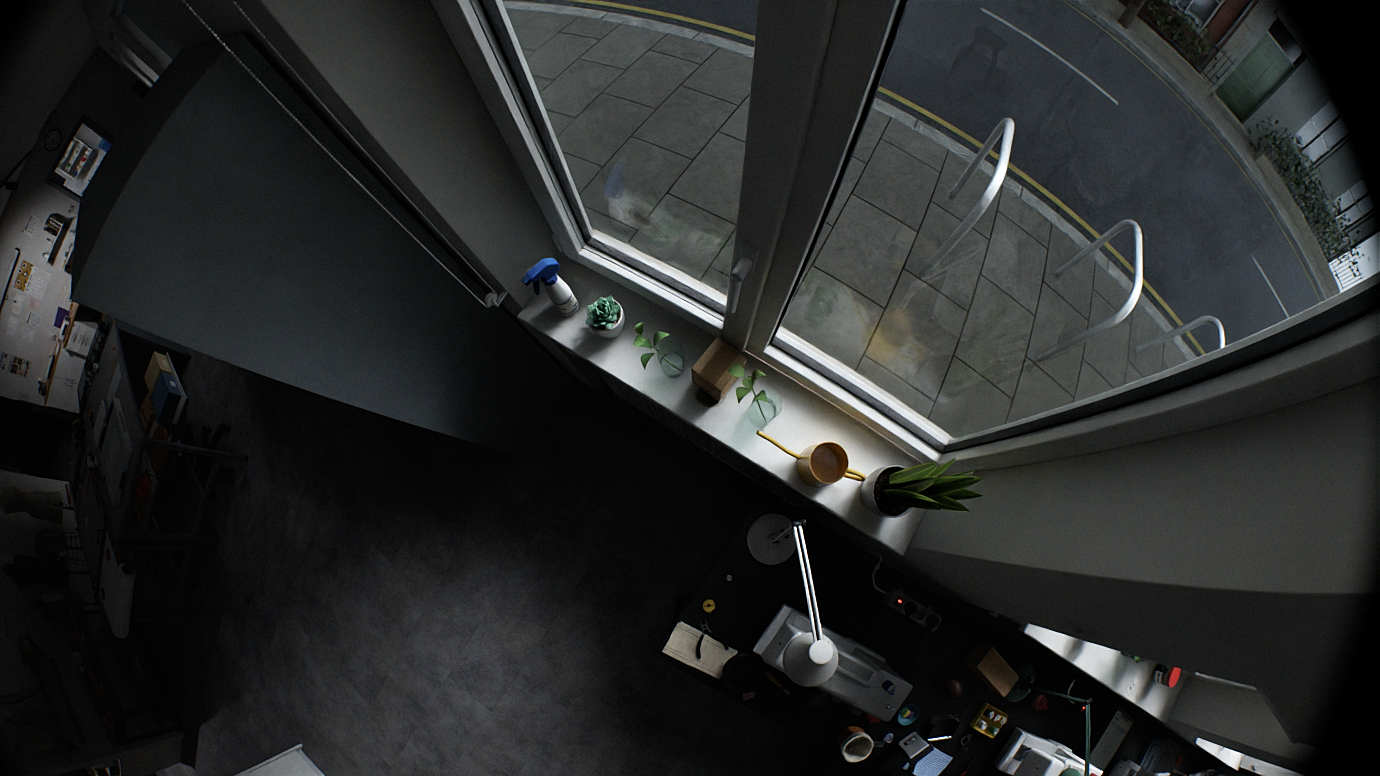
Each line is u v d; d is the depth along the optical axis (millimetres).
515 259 1035
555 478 2106
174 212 359
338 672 2000
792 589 1216
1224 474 205
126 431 1472
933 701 1078
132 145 303
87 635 1447
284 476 2286
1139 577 287
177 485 2423
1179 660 315
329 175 590
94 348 1741
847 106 331
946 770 1005
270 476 2301
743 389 937
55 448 3153
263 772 1465
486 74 529
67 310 2492
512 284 1084
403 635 2017
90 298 274
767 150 423
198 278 452
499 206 872
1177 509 266
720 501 2008
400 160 587
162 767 1627
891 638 1146
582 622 1957
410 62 479
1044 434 565
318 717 1945
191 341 485
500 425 1744
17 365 1777
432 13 444
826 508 1004
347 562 2129
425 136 599
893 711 850
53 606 1265
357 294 806
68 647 1295
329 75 385
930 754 1031
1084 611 486
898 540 964
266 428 2377
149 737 1551
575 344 1145
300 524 2208
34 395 2196
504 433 1814
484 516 2104
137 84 1823
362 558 2125
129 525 2456
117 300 322
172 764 1771
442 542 2098
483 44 474
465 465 2166
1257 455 160
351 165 619
